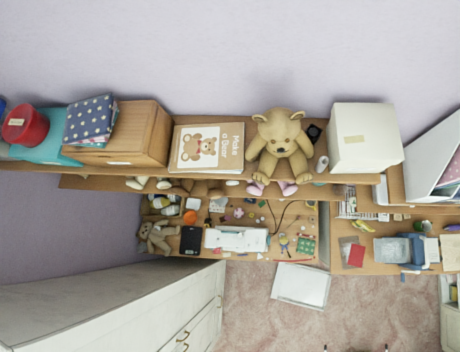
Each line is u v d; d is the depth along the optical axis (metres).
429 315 2.004
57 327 0.461
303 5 0.289
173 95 0.515
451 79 0.410
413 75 0.411
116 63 0.404
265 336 1.985
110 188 0.887
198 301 1.402
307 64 0.404
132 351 0.722
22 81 0.433
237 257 1.485
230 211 1.573
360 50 0.363
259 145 0.500
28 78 0.425
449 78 0.408
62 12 0.280
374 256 1.277
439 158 0.537
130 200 1.451
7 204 0.685
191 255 1.491
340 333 1.983
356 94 0.486
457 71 0.386
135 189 0.885
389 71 0.407
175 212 1.503
